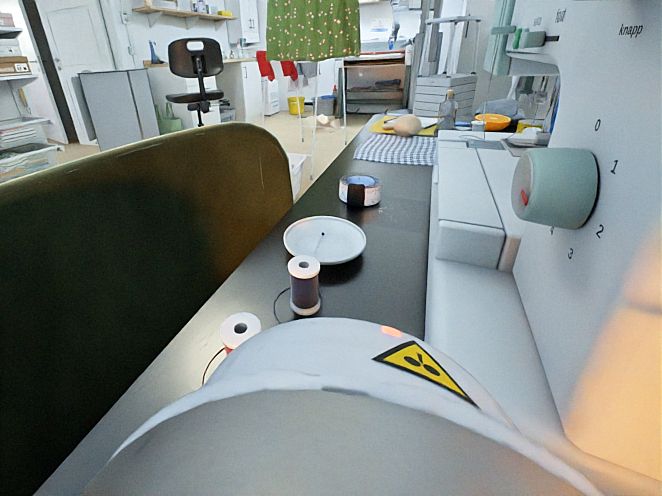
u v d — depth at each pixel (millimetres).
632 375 102
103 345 305
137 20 3210
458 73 3443
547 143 353
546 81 335
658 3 98
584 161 122
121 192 323
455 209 239
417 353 65
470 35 3274
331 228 369
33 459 243
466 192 265
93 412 293
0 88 2258
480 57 3304
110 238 313
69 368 275
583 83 141
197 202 403
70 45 3285
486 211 233
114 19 2971
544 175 125
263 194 458
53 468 257
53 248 268
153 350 355
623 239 101
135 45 3223
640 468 112
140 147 342
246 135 428
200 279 414
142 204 344
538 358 155
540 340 151
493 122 715
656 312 93
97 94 2627
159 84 3336
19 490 231
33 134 2251
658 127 92
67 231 278
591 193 118
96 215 301
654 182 90
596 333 108
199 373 216
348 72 4566
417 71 3159
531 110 2778
